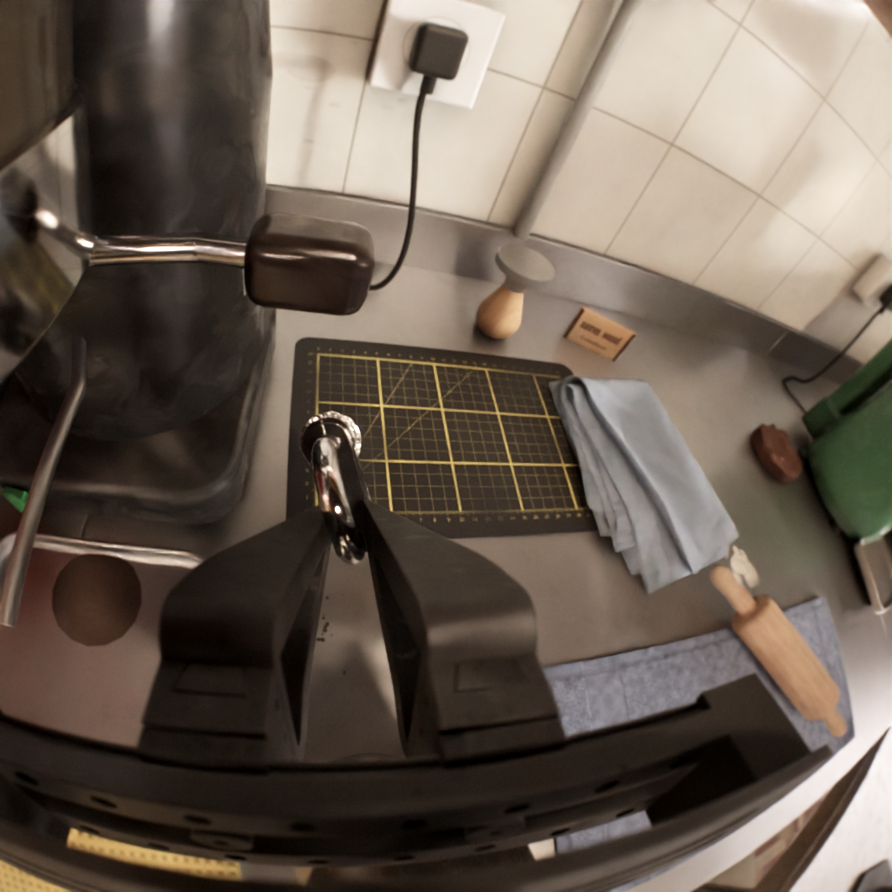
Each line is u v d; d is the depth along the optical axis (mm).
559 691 254
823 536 424
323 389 341
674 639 299
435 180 391
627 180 394
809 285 508
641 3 230
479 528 309
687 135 346
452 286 470
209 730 51
